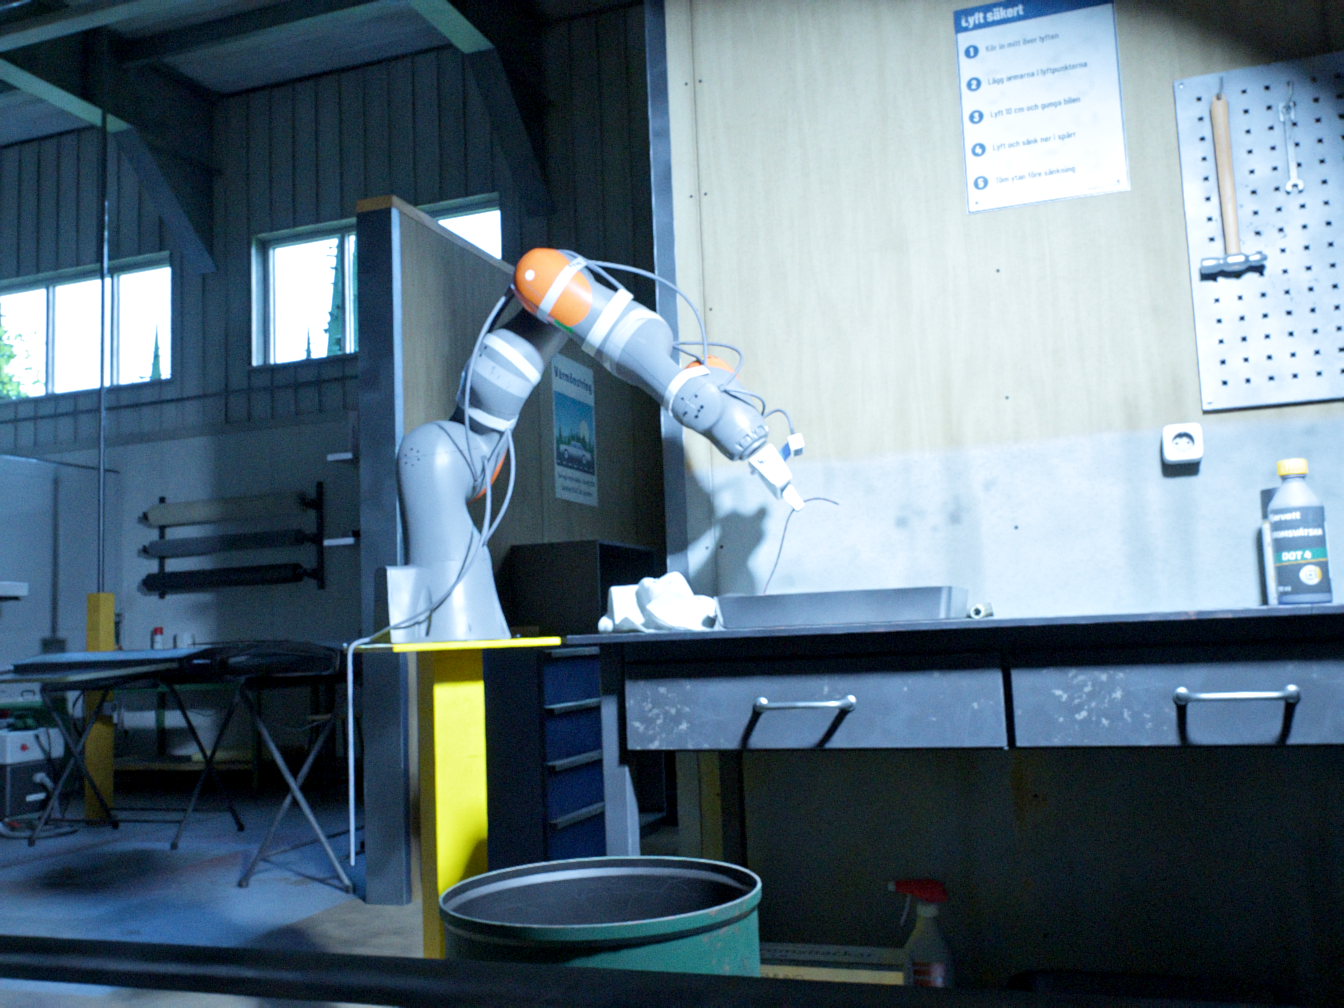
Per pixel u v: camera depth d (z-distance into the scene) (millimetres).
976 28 2371
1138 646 2117
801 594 1774
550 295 2240
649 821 5290
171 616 8663
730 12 2553
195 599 8605
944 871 2259
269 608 8387
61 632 8285
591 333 2252
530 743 4146
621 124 7812
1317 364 2106
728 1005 129
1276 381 2125
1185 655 1542
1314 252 2122
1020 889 2212
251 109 8831
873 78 2435
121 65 8051
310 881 4644
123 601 8820
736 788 2332
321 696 8185
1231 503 2148
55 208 9367
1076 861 2184
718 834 2410
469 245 4945
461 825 2308
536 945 1250
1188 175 2203
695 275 2529
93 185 9281
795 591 2400
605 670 1822
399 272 4414
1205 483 2165
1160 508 2187
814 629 1670
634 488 6556
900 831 2292
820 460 2405
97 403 9084
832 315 2422
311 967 147
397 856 4166
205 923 3999
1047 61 2320
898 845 2291
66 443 9113
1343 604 1456
